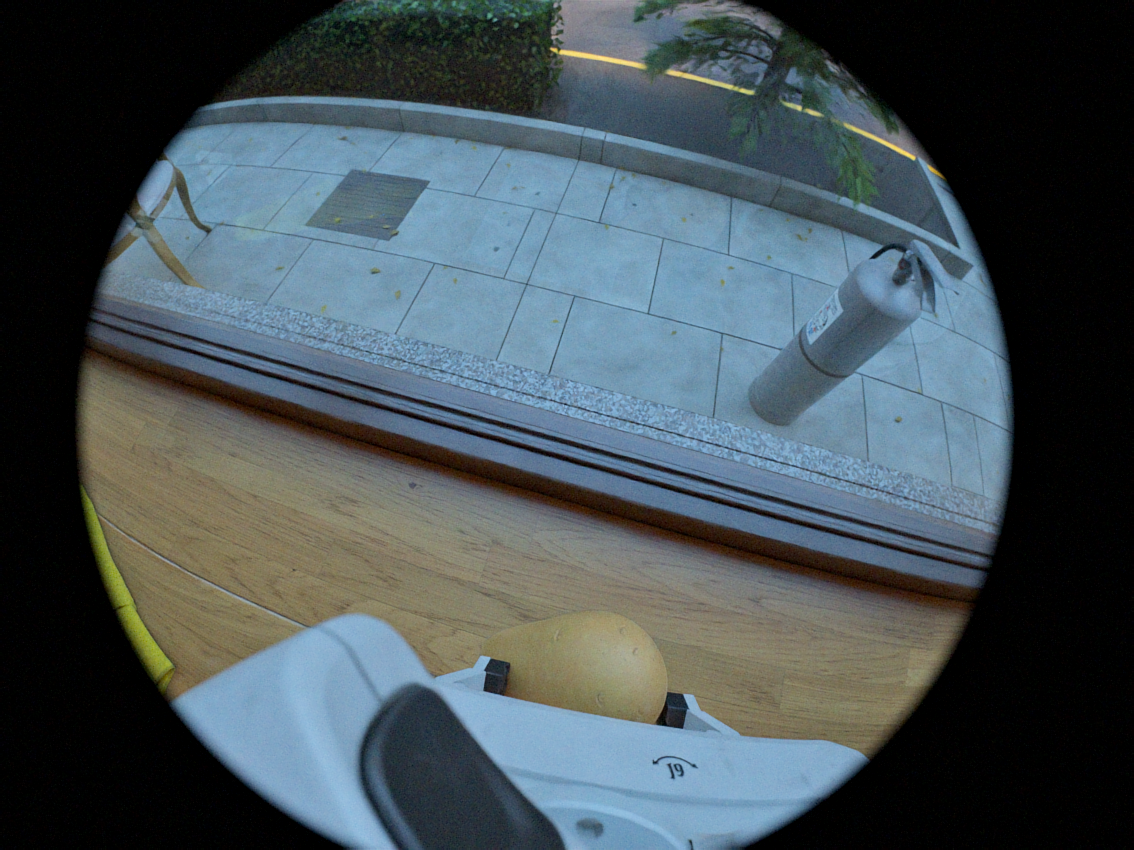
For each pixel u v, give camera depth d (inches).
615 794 3.23
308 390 15.86
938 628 14.50
